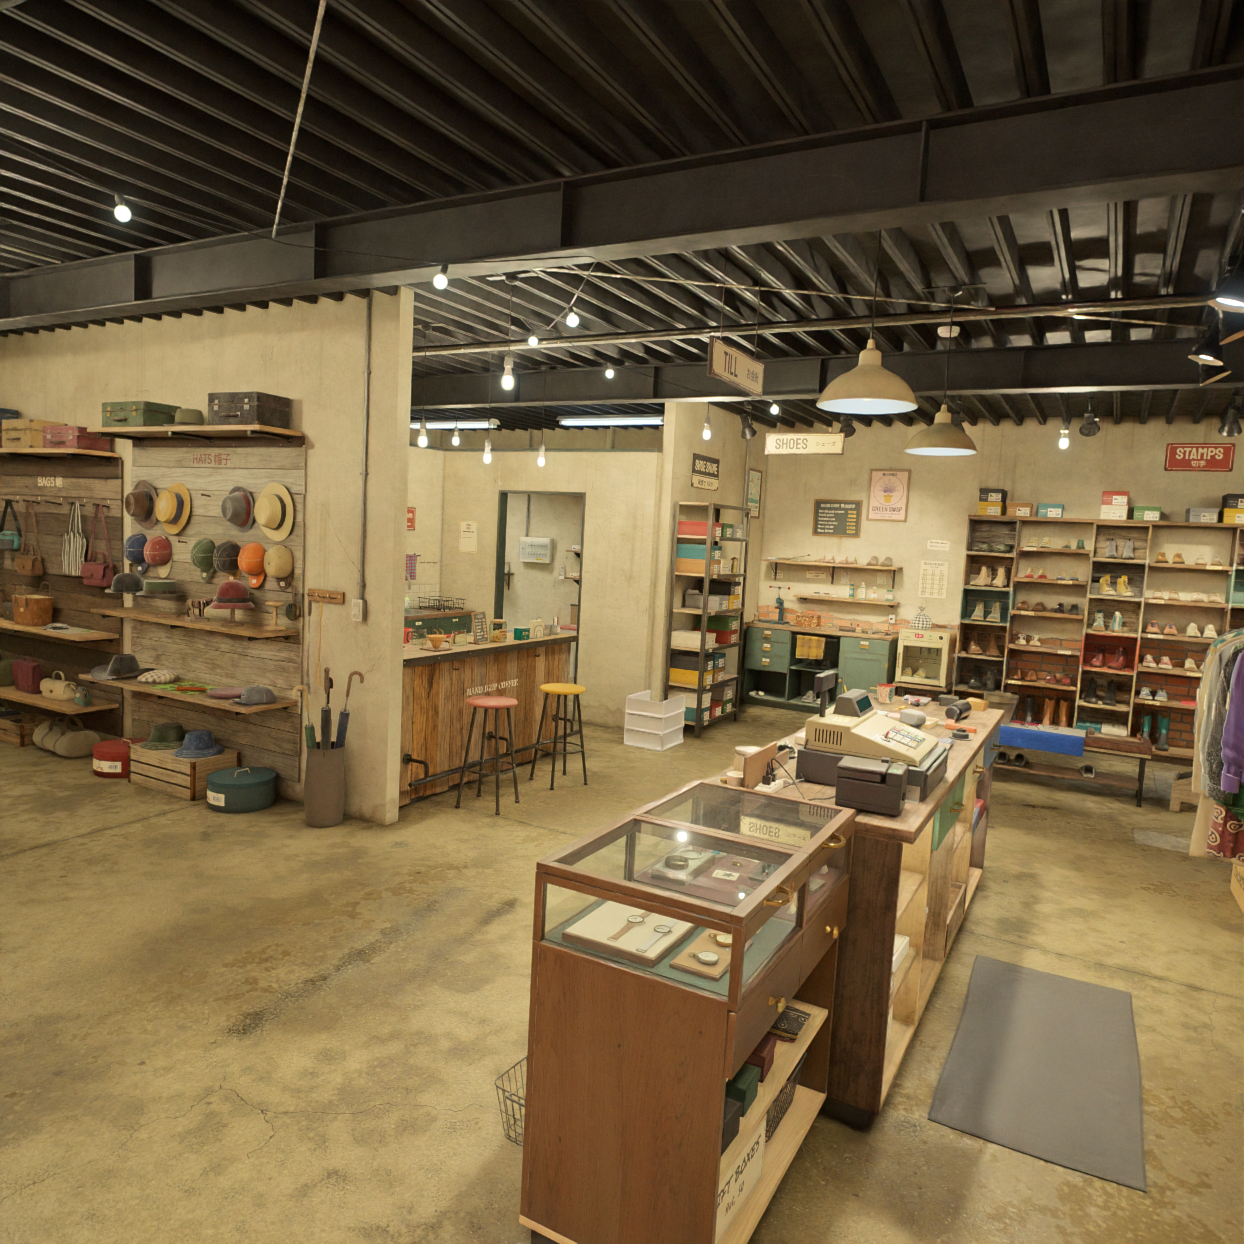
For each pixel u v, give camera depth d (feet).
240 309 17.424
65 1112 8.251
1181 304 13.095
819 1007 8.559
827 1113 8.801
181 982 10.631
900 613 29.427
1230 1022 11.003
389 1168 7.757
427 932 12.272
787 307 15.832
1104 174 7.700
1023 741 21.423
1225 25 6.560
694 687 25.072
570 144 9.562
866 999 8.478
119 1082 8.722
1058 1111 9.016
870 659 28.415
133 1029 9.621
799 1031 7.910
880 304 15.491
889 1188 7.838
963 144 8.226
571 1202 6.635
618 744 23.813
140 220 12.326
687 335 16.889
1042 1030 10.542
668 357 20.581
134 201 11.574
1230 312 11.277
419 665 17.547
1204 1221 7.644
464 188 11.059
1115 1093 9.376
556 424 34.338
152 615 18.311
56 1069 8.871
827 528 30.401
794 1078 8.193
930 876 11.592
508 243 10.708
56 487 20.859
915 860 9.865
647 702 23.447
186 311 17.846
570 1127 6.600
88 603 20.522
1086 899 14.726
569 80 8.301
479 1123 8.404
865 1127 8.644
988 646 27.678
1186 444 25.317
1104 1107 9.124
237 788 16.665
